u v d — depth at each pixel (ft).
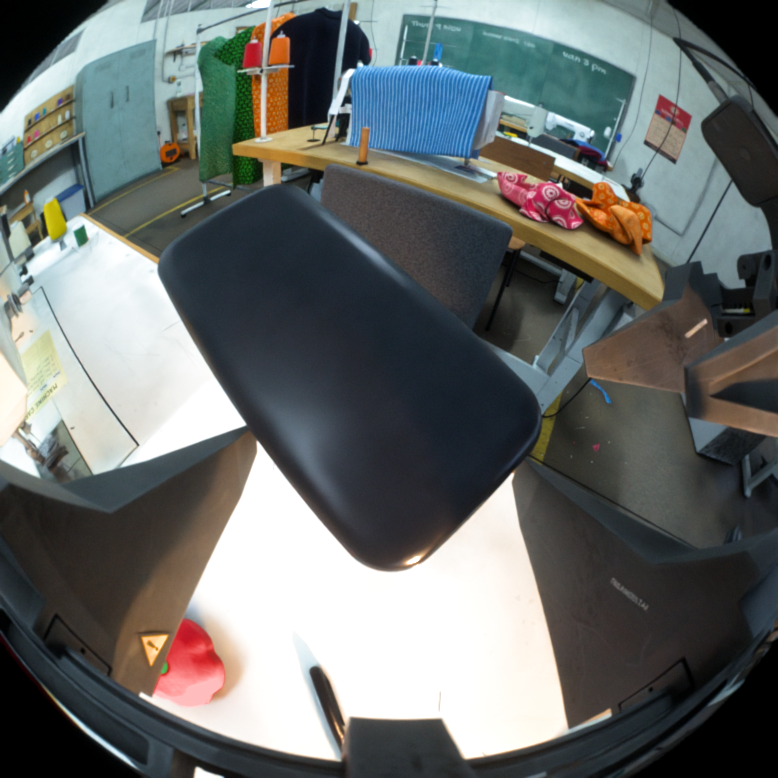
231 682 0.472
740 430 3.306
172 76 7.283
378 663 0.564
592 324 2.466
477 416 0.268
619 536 0.167
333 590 0.665
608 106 7.129
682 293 0.326
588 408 4.359
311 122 4.043
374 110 2.574
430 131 2.494
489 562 0.742
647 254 2.398
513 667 0.563
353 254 0.329
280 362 0.277
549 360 4.339
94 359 0.947
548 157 3.931
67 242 1.470
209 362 0.282
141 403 0.880
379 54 9.693
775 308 0.195
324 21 2.689
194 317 0.294
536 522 0.260
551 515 0.241
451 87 2.137
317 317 0.294
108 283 1.218
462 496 0.242
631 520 0.186
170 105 8.240
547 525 0.244
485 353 0.295
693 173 6.681
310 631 0.594
